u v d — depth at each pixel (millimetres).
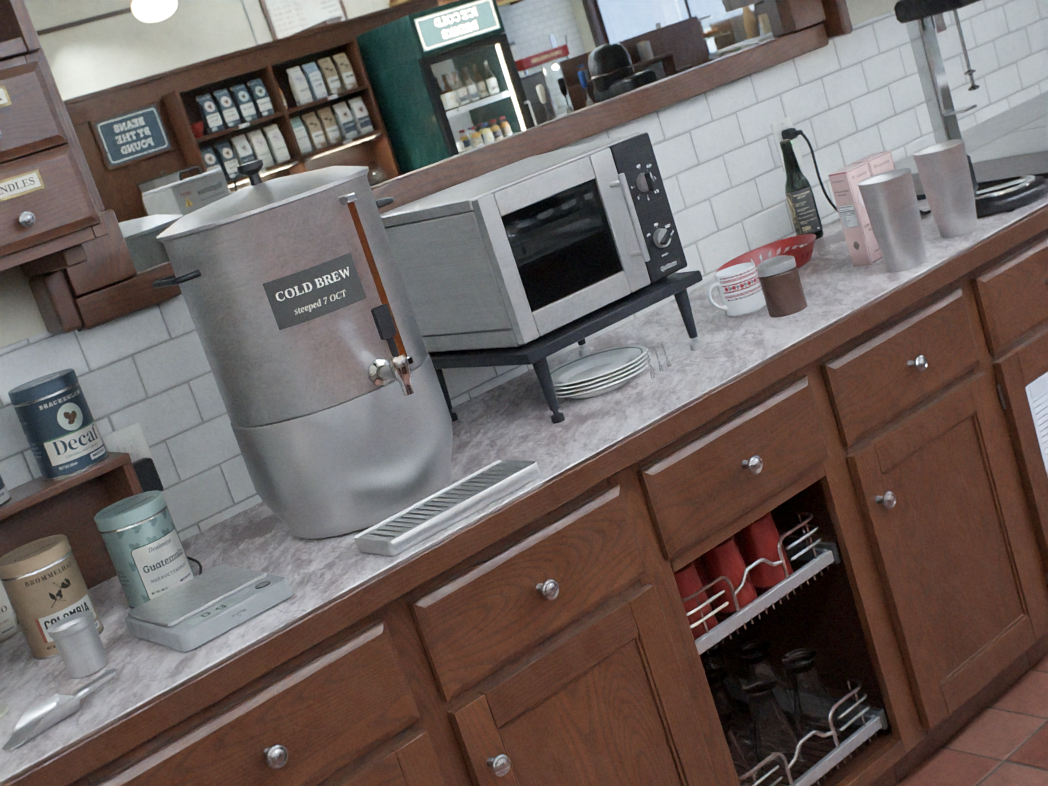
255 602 1973
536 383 2817
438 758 2095
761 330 2651
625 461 2243
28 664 2102
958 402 2775
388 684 2024
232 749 1884
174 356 2516
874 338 2642
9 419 2349
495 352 2506
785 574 2560
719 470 2402
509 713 2146
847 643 2749
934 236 2959
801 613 2815
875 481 2632
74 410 2278
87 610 2119
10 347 2351
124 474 2323
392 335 2097
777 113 3402
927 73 3025
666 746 2340
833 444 2596
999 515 2855
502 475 2191
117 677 1921
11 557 2107
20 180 2062
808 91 3464
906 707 2708
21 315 2361
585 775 2241
